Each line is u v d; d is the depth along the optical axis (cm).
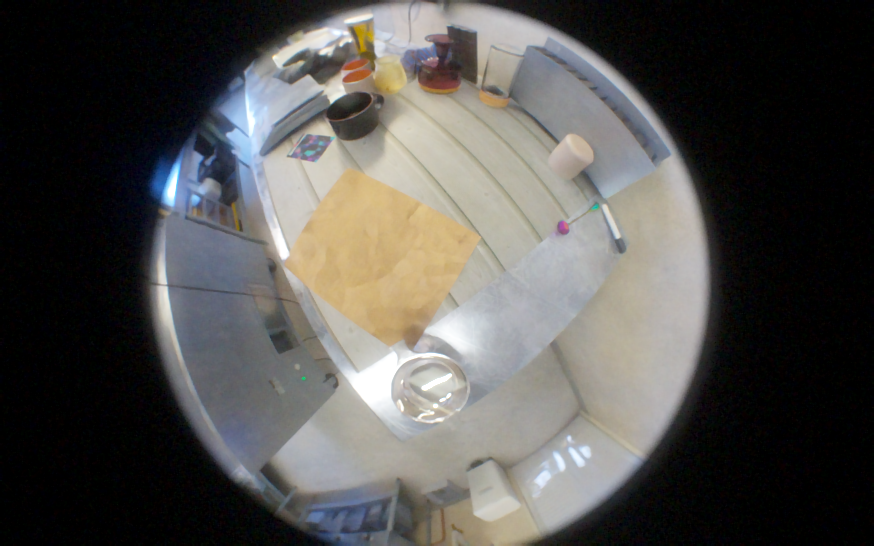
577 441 88.9
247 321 63.0
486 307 29.1
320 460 105.2
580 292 29.5
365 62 26.7
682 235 16.9
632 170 19.1
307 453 105.4
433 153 31.2
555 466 82.8
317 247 29.4
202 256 48.0
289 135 32.0
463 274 29.4
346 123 25.9
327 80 33.8
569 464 75.7
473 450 109.3
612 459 54.6
